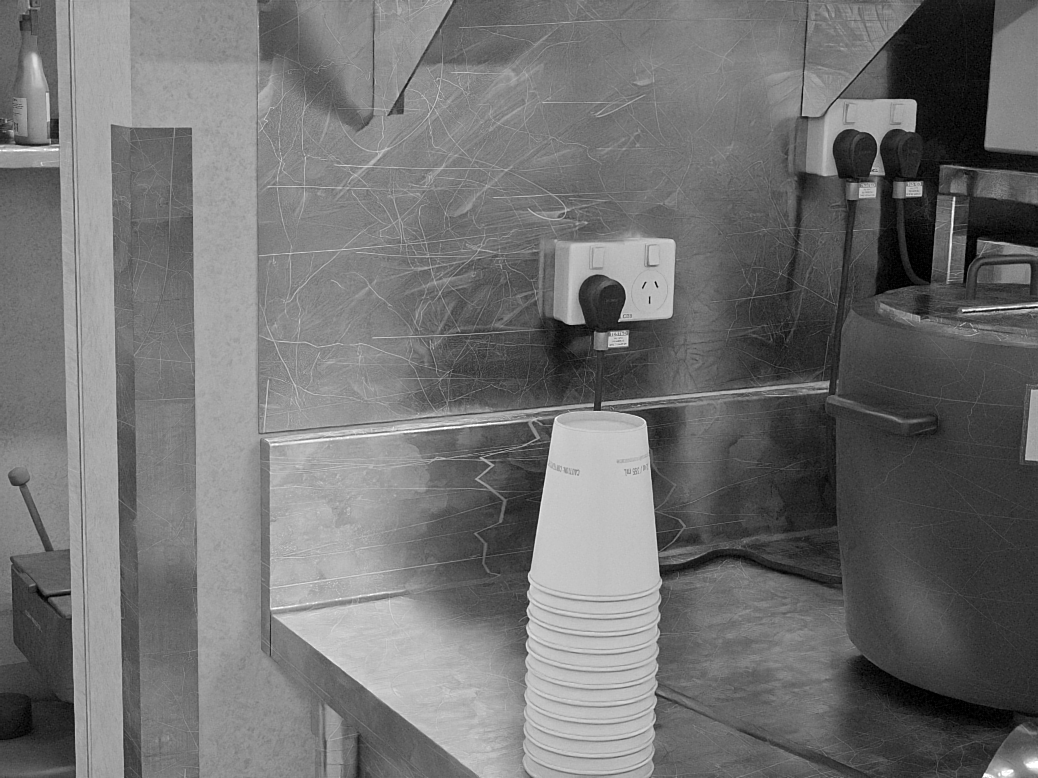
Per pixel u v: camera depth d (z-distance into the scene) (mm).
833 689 1349
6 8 3347
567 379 1627
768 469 1736
